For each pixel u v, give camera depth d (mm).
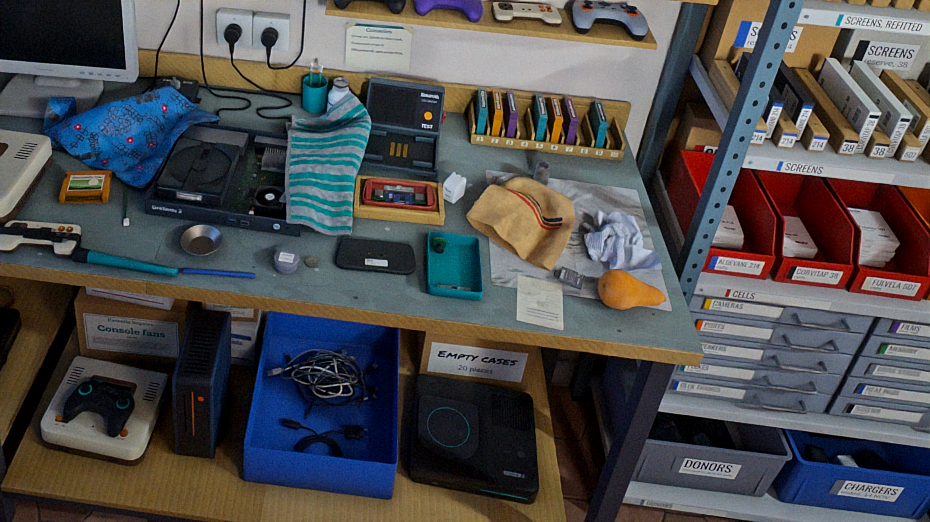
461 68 1866
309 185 1561
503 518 1789
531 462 1852
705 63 1710
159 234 1490
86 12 1716
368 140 1744
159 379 1967
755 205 1681
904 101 1499
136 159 1668
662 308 1404
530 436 1908
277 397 2015
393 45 1855
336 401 2015
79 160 1659
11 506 1869
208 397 1752
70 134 1676
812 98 1561
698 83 1687
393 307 1373
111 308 1995
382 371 2099
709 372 1727
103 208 1541
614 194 1662
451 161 1726
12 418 1929
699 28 1697
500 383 2071
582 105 1836
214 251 1461
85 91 1846
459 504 1811
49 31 1743
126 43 1744
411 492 1828
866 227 1658
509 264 1474
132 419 1871
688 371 1733
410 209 1555
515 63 1844
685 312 1401
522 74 1856
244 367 2087
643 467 1915
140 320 2006
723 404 1767
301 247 1482
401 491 1829
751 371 1712
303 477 1798
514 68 1851
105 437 1829
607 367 2142
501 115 1759
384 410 2001
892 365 1663
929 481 1833
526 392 2071
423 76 1888
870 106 1439
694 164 1787
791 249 1659
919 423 1731
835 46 1663
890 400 1709
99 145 1686
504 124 1813
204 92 1898
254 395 1895
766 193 1668
